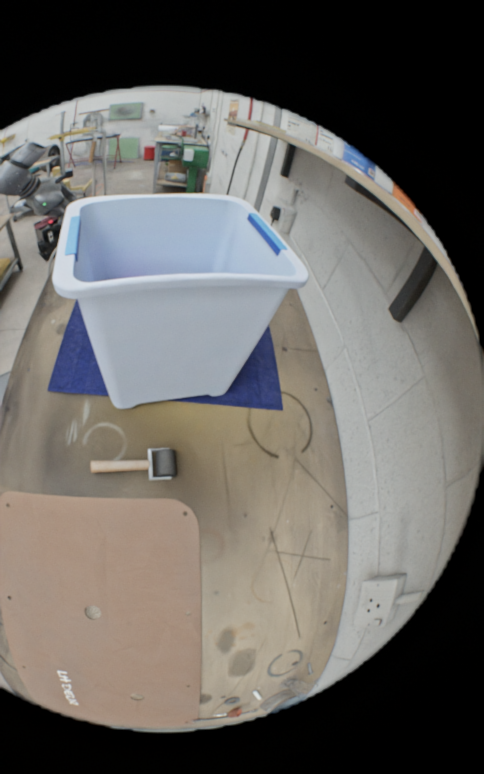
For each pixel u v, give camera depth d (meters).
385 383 0.440
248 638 0.396
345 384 0.591
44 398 0.589
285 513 0.514
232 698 0.304
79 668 0.341
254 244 0.399
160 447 0.560
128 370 0.450
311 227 0.663
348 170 0.150
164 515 0.501
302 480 0.545
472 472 0.153
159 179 2.761
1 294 1.947
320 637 0.379
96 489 0.516
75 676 0.327
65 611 0.403
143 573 0.452
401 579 0.257
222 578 0.456
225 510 0.514
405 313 0.345
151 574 0.452
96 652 0.367
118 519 0.492
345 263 0.534
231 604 0.432
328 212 0.545
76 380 0.607
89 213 0.387
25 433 0.552
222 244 0.491
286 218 0.765
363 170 0.179
